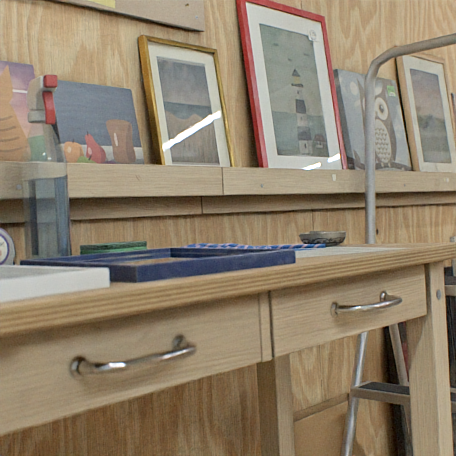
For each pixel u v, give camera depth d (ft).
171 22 4.671
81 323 2.175
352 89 6.183
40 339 2.069
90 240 4.207
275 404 4.553
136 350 2.328
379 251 3.441
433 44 5.386
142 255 3.372
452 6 7.869
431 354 3.787
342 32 6.249
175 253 3.466
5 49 3.846
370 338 6.396
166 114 4.564
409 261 3.422
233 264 2.666
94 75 4.273
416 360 3.849
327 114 5.823
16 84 3.797
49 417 2.081
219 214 5.021
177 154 4.572
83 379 2.173
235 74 5.200
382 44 6.740
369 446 6.318
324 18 5.972
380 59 5.701
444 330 3.870
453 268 7.599
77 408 2.153
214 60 4.967
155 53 4.581
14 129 3.730
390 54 5.642
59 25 4.104
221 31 5.107
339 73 6.076
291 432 4.641
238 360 2.685
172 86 4.648
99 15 4.317
